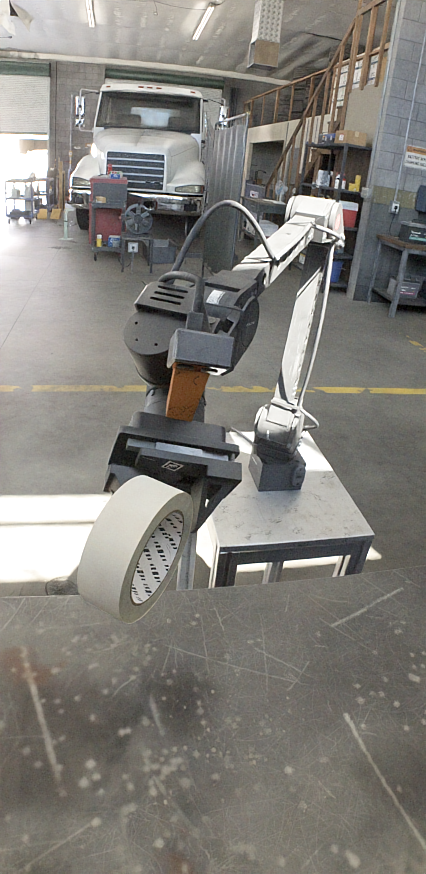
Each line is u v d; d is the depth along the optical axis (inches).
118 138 309.32
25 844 13.58
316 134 370.00
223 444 16.79
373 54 279.76
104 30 428.92
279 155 632.19
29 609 22.01
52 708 17.83
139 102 373.38
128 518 13.28
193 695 19.11
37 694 18.27
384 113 195.76
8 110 543.91
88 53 508.14
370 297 235.11
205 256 228.02
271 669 20.54
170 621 22.42
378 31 372.55
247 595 24.30
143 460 15.97
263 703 19.03
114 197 268.13
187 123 376.27
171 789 15.63
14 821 14.10
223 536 35.19
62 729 17.12
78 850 13.62
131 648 20.85
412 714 18.81
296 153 416.02
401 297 219.51
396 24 179.82
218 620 22.74
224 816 14.96
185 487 17.88
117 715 17.95
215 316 19.34
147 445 16.18
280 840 14.40
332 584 25.40
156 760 16.52
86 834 14.04
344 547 36.88
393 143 201.30
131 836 14.14
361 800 15.66
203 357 13.49
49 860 13.29
